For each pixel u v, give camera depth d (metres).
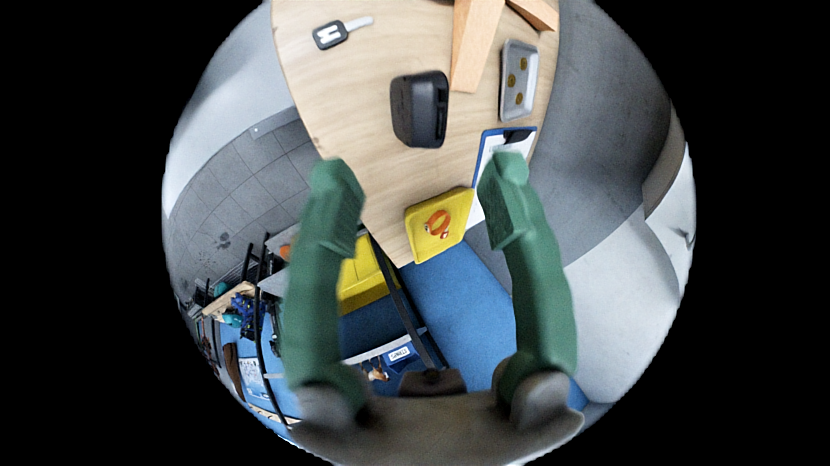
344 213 0.053
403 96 0.104
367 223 0.243
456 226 0.407
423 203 0.267
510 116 0.218
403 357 0.464
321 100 0.103
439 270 1.042
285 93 0.120
